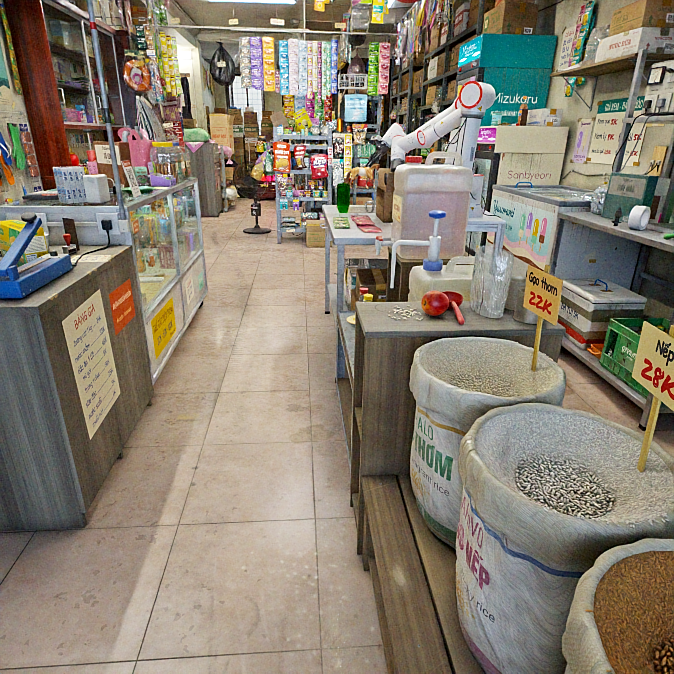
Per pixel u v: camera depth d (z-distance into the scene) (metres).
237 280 4.303
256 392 2.427
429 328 1.226
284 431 2.110
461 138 2.365
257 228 6.437
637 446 0.805
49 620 1.276
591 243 2.924
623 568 0.575
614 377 2.379
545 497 0.755
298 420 2.193
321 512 1.657
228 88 12.131
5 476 1.481
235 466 1.882
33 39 3.579
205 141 7.278
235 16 7.791
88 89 4.360
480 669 0.876
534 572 0.693
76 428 1.498
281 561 1.464
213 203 7.537
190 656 1.193
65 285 1.460
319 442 2.037
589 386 2.535
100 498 1.706
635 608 0.547
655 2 2.566
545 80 4.018
